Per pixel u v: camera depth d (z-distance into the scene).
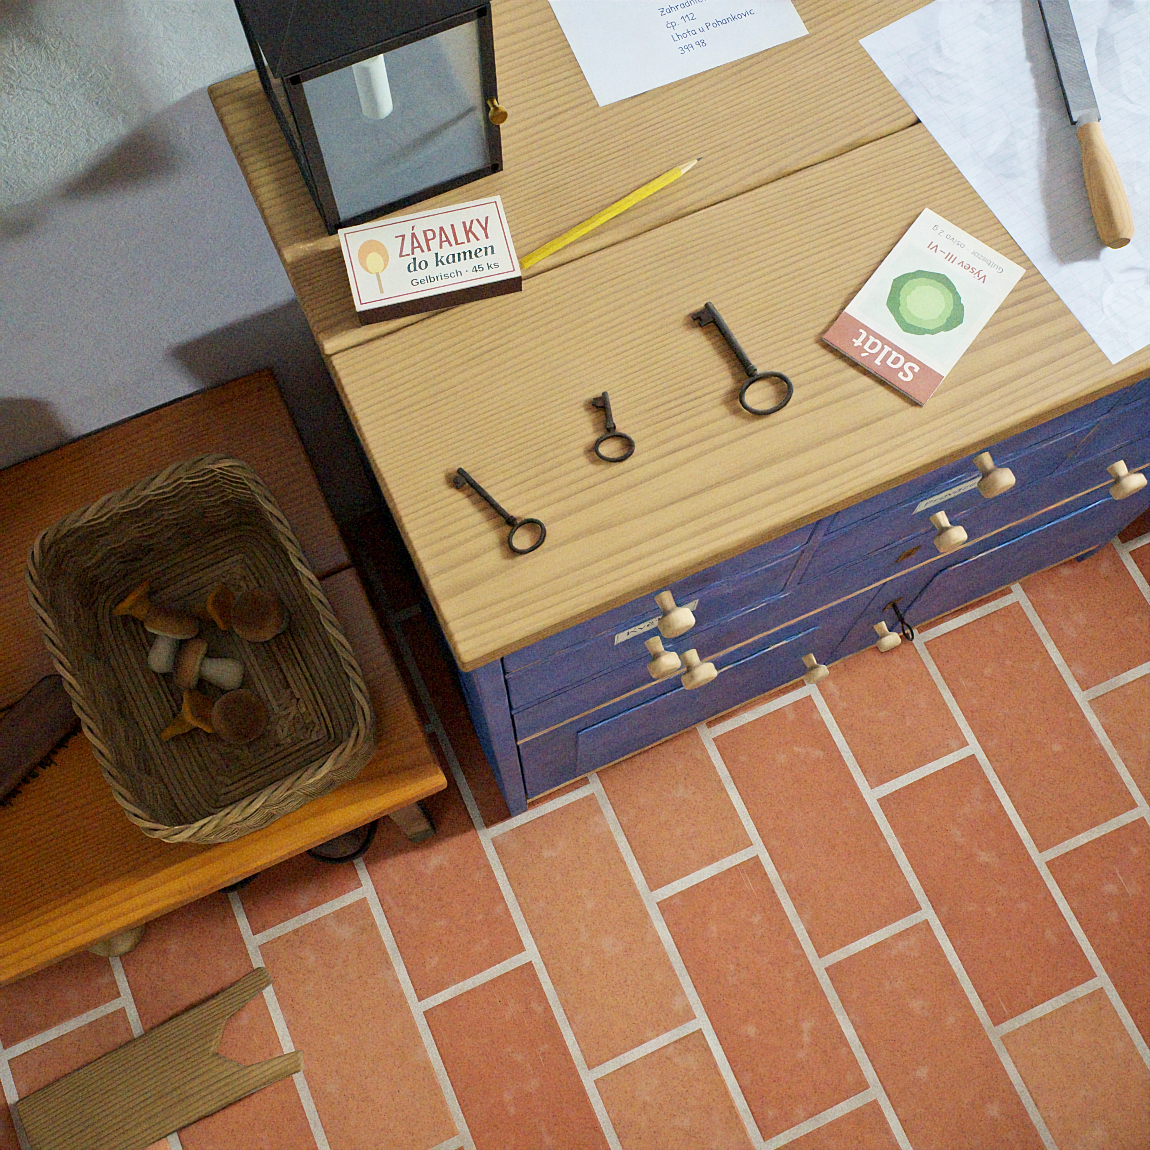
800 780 1.676
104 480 1.297
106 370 1.234
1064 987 1.604
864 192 0.940
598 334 0.904
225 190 1.080
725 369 0.897
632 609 0.981
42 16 0.858
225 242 1.139
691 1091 1.565
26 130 0.936
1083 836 1.660
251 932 1.616
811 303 0.913
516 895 1.630
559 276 0.917
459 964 1.605
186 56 0.937
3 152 0.945
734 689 1.477
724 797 1.669
